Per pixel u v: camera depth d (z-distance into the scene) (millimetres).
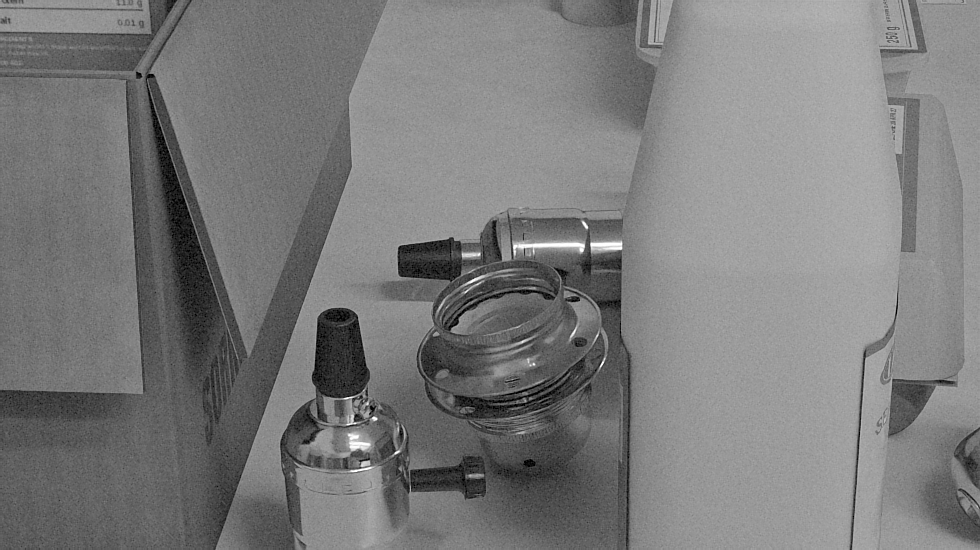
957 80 1004
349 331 622
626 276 581
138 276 598
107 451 635
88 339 602
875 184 557
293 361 792
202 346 661
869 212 557
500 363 687
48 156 586
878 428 587
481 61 1033
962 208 810
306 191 706
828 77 544
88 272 596
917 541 687
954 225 767
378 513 637
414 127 969
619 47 1045
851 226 555
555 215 809
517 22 1076
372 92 1003
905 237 714
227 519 704
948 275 715
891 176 567
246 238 635
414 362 790
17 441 636
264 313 641
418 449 739
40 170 588
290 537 695
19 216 592
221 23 646
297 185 697
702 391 578
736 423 580
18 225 593
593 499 711
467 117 977
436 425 752
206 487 671
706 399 579
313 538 640
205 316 664
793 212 554
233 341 619
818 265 557
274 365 771
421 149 948
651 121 565
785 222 555
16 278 598
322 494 631
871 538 604
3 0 720
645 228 568
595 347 708
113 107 580
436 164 935
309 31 741
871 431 585
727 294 563
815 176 551
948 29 1059
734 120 550
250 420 733
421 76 1019
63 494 643
